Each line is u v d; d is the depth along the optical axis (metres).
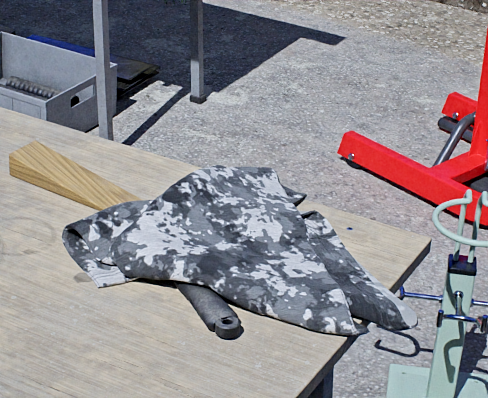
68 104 3.189
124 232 1.207
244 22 4.072
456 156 3.300
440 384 2.323
